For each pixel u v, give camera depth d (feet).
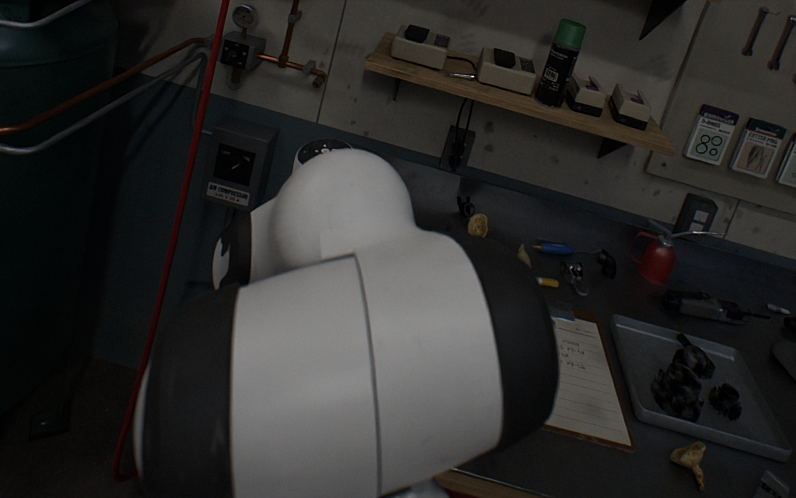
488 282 0.989
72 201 4.219
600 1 4.882
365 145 5.274
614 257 5.051
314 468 0.813
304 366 0.846
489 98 4.187
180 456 0.780
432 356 0.891
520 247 4.558
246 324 0.890
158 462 0.781
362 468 0.832
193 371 0.828
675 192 5.188
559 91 4.241
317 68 5.167
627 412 3.476
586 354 3.821
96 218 5.608
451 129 5.088
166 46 5.216
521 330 0.947
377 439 0.868
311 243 1.140
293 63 4.985
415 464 0.867
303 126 5.275
